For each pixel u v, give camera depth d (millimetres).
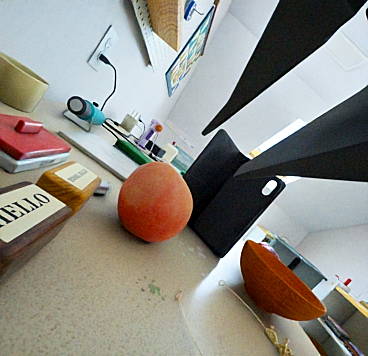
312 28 65
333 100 1782
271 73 80
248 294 277
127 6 542
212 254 318
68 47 456
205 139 2890
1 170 160
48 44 406
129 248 185
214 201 347
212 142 275
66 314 102
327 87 1697
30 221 96
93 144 366
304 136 111
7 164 160
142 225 183
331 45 1345
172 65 1280
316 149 92
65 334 94
